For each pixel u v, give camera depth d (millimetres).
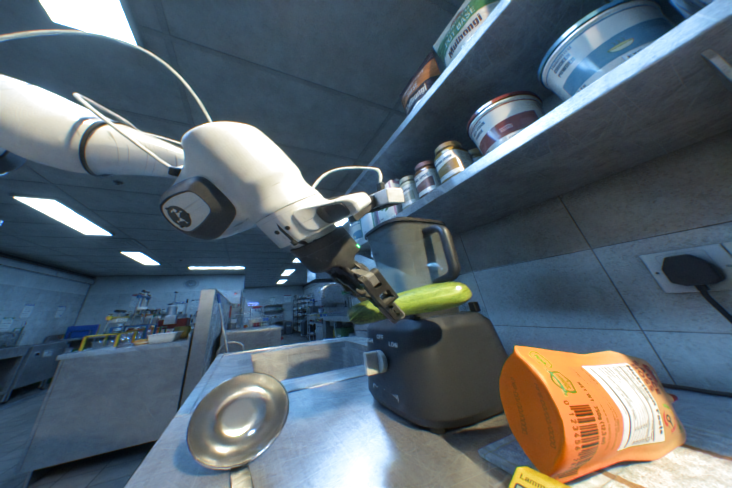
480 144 448
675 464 203
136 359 1769
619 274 440
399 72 1314
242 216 260
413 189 613
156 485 234
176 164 354
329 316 5342
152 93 1320
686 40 216
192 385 1818
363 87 1387
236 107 1451
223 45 1116
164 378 1782
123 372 1711
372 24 1080
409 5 1022
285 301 10851
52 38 1036
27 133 255
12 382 3179
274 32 1080
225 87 1319
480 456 238
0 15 949
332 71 1279
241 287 6943
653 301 400
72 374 1612
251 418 307
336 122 1630
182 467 260
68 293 4989
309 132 1701
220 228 264
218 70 1226
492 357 349
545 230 558
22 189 2098
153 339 1900
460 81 515
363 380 515
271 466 249
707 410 288
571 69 317
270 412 313
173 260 4919
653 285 402
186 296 6306
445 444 263
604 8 289
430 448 258
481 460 232
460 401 295
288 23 1051
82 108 291
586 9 401
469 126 467
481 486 200
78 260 4376
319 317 6255
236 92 1354
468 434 278
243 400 318
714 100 288
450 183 466
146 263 4865
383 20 1068
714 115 314
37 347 3462
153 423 1656
